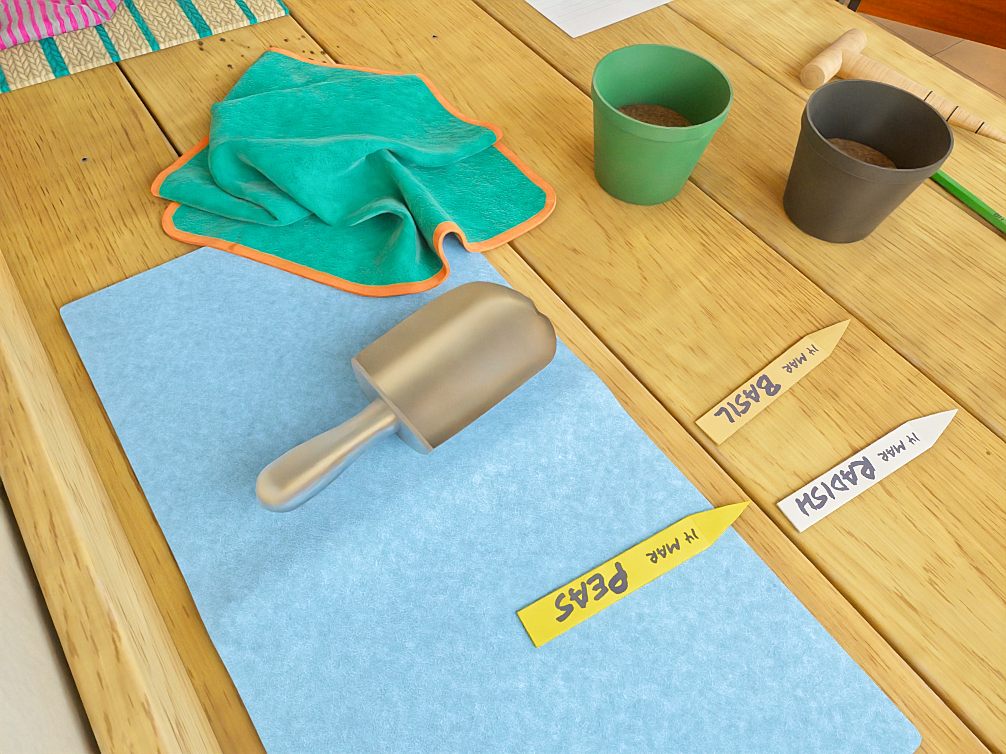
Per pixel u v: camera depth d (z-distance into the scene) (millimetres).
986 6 1355
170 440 331
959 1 1366
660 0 573
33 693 198
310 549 299
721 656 288
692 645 290
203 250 397
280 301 380
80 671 218
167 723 217
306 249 398
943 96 518
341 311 377
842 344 385
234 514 312
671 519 320
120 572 262
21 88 476
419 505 314
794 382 367
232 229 405
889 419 359
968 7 1368
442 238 375
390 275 381
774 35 553
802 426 355
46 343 362
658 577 304
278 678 276
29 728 185
